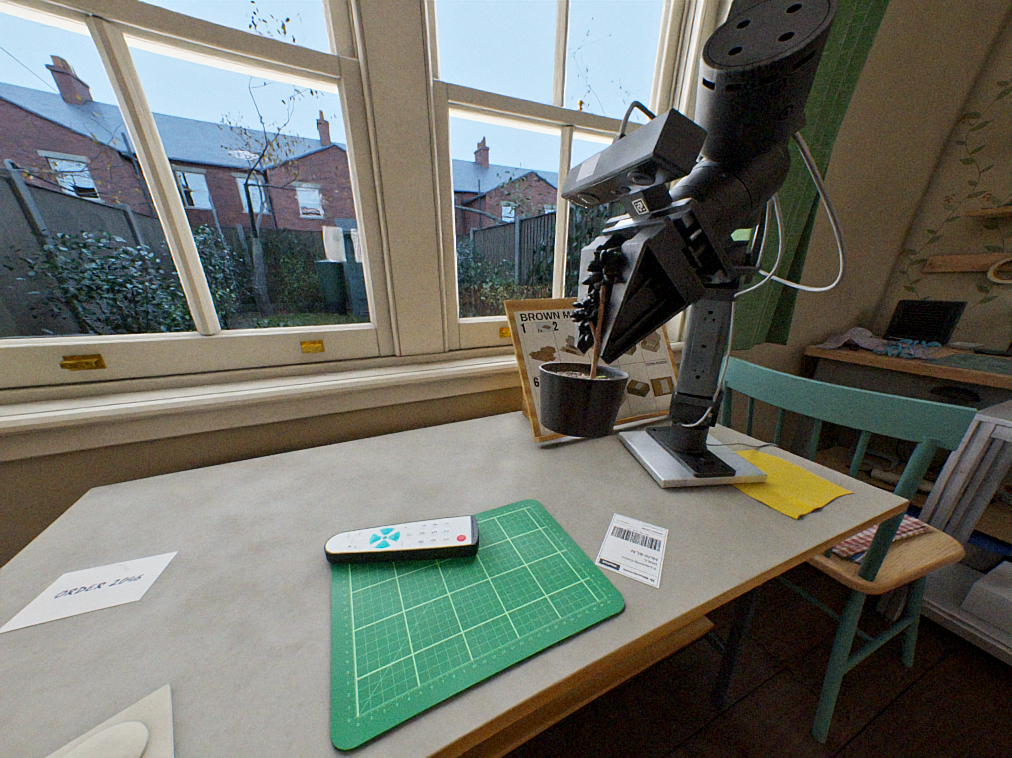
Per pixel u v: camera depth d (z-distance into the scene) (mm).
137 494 611
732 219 274
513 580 439
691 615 413
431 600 413
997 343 1537
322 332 887
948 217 1599
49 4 608
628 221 288
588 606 407
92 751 290
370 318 944
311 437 868
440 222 905
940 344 1456
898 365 1338
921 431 649
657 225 251
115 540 513
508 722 323
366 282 909
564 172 1025
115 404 701
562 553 480
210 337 800
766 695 985
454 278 981
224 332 819
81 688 344
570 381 276
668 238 248
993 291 1528
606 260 267
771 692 992
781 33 207
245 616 401
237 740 303
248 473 668
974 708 992
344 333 908
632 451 732
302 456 726
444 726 308
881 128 1384
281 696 330
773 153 267
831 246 1500
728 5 1018
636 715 932
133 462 741
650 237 247
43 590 442
